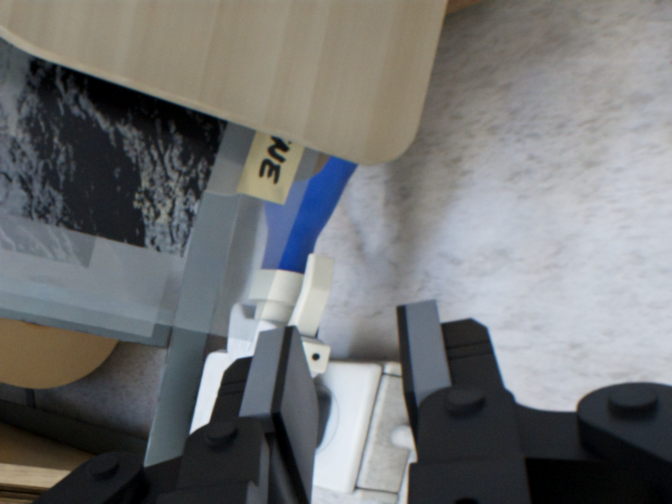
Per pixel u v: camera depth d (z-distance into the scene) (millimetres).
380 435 490
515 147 468
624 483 103
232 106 278
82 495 128
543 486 110
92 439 812
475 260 481
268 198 344
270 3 278
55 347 724
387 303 537
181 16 266
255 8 276
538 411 116
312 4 284
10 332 705
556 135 446
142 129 315
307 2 284
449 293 494
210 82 274
